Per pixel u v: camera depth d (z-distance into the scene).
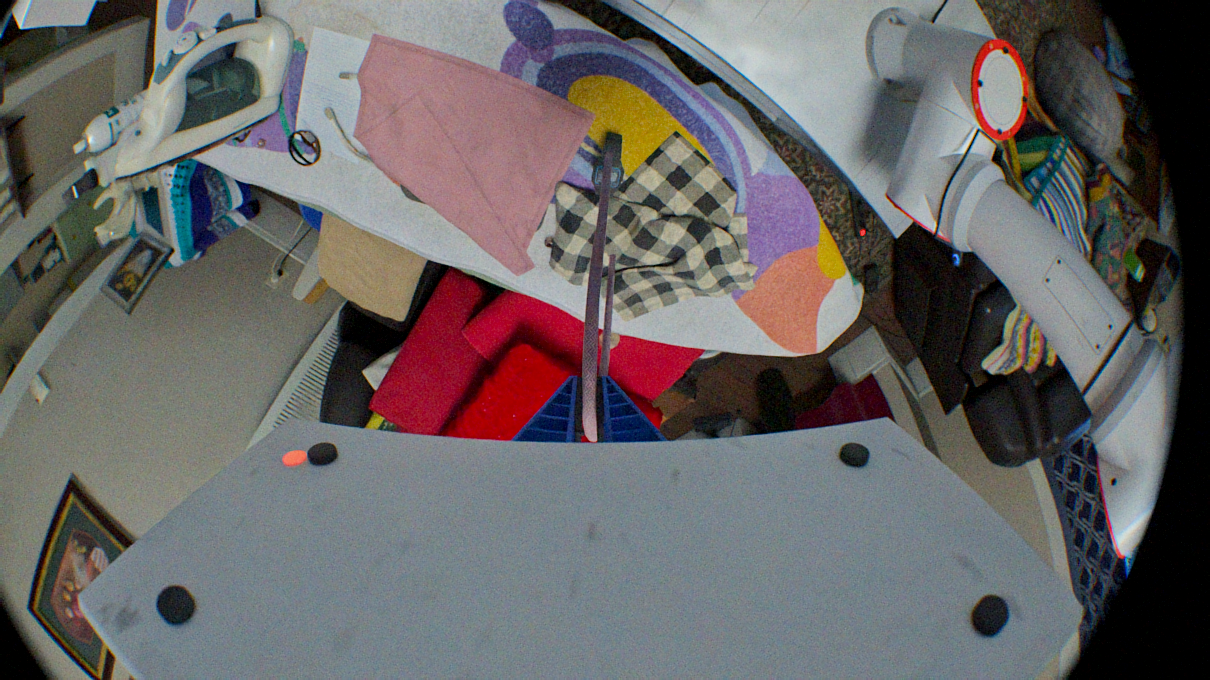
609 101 0.404
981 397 0.782
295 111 0.443
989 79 0.166
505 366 0.657
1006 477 0.826
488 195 0.501
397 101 0.411
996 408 0.711
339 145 0.477
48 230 0.781
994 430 0.701
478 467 0.063
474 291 0.865
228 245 1.348
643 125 0.417
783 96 0.425
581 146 0.447
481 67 0.394
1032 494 0.637
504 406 0.660
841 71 0.375
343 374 0.947
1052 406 0.515
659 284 0.550
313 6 0.338
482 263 0.581
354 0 0.333
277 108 0.426
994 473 0.903
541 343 0.740
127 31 0.740
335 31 0.365
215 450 0.914
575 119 0.422
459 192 0.503
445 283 0.853
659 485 0.057
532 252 0.558
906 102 0.347
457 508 0.052
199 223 0.865
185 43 0.214
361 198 0.533
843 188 1.192
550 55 0.373
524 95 0.411
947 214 0.264
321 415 0.911
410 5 0.341
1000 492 0.823
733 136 0.396
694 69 1.057
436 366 0.788
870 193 0.477
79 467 0.498
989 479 0.917
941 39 0.205
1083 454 0.400
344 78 0.397
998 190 0.199
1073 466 0.438
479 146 0.458
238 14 0.329
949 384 0.963
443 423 0.777
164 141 0.264
